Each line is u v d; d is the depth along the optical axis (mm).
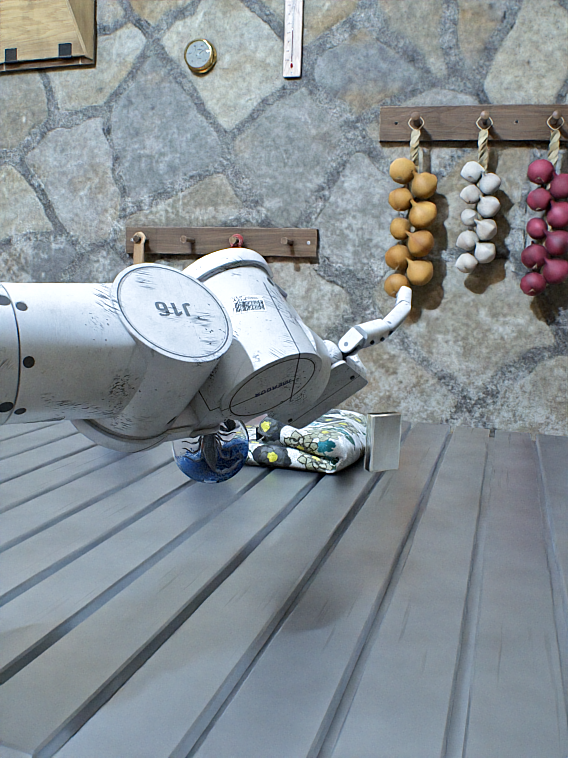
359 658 407
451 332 1615
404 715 335
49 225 1869
